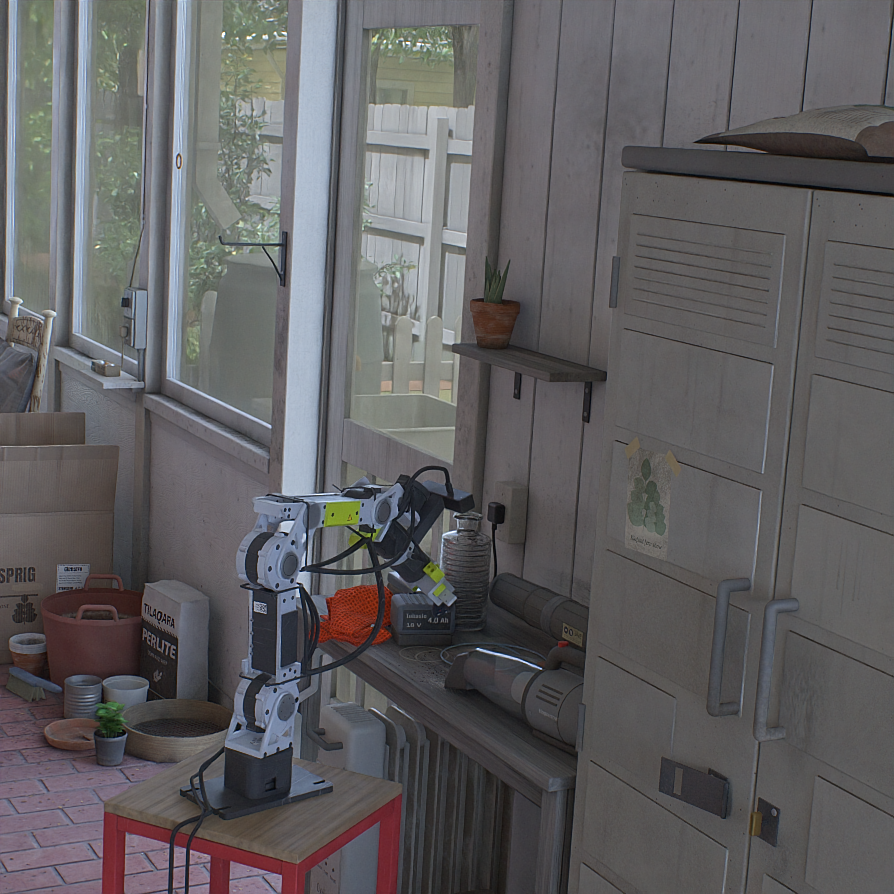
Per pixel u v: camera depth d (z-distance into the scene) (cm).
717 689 215.7
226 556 500.9
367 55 432.1
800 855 208.8
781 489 209.7
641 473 235.0
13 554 535.7
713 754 223.5
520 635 327.0
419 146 409.1
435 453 407.4
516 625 333.3
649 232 231.5
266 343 486.2
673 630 229.8
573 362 331.9
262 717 267.6
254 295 492.9
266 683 267.0
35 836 417.8
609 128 319.0
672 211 227.2
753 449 213.5
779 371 209.1
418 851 342.0
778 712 211.5
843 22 262.2
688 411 225.1
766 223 210.3
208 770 281.4
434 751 335.9
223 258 513.4
